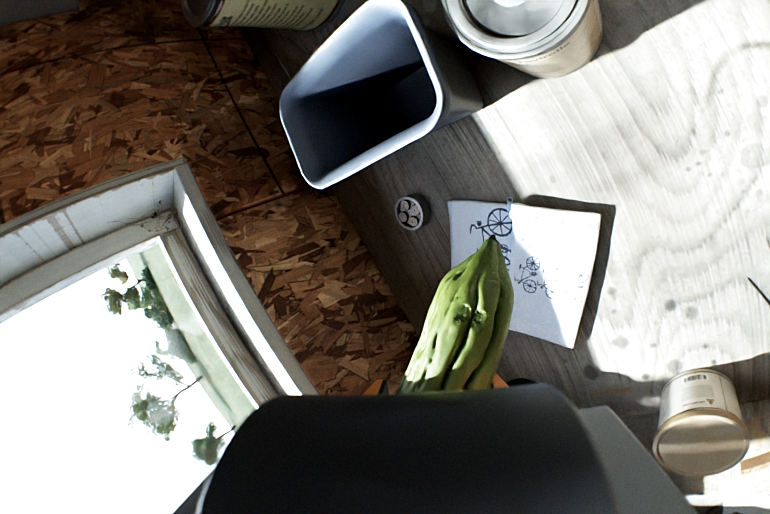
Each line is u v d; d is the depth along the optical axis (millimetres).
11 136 213
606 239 293
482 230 381
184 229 453
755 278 193
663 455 255
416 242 472
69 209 269
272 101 514
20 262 255
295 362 409
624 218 270
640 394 331
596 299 328
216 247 380
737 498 254
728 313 224
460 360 98
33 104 234
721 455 204
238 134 454
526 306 381
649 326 294
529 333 392
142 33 361
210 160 413
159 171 354
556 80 251
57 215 258
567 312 343
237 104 464
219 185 415
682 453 238
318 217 514
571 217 293
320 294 478
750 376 220
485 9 168
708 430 210
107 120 313
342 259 522
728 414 194
